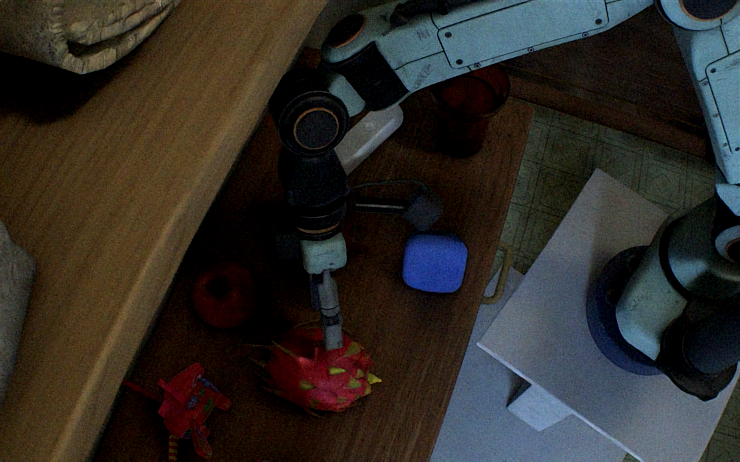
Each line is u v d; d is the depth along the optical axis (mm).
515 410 1304
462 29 337
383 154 735
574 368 720
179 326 642
